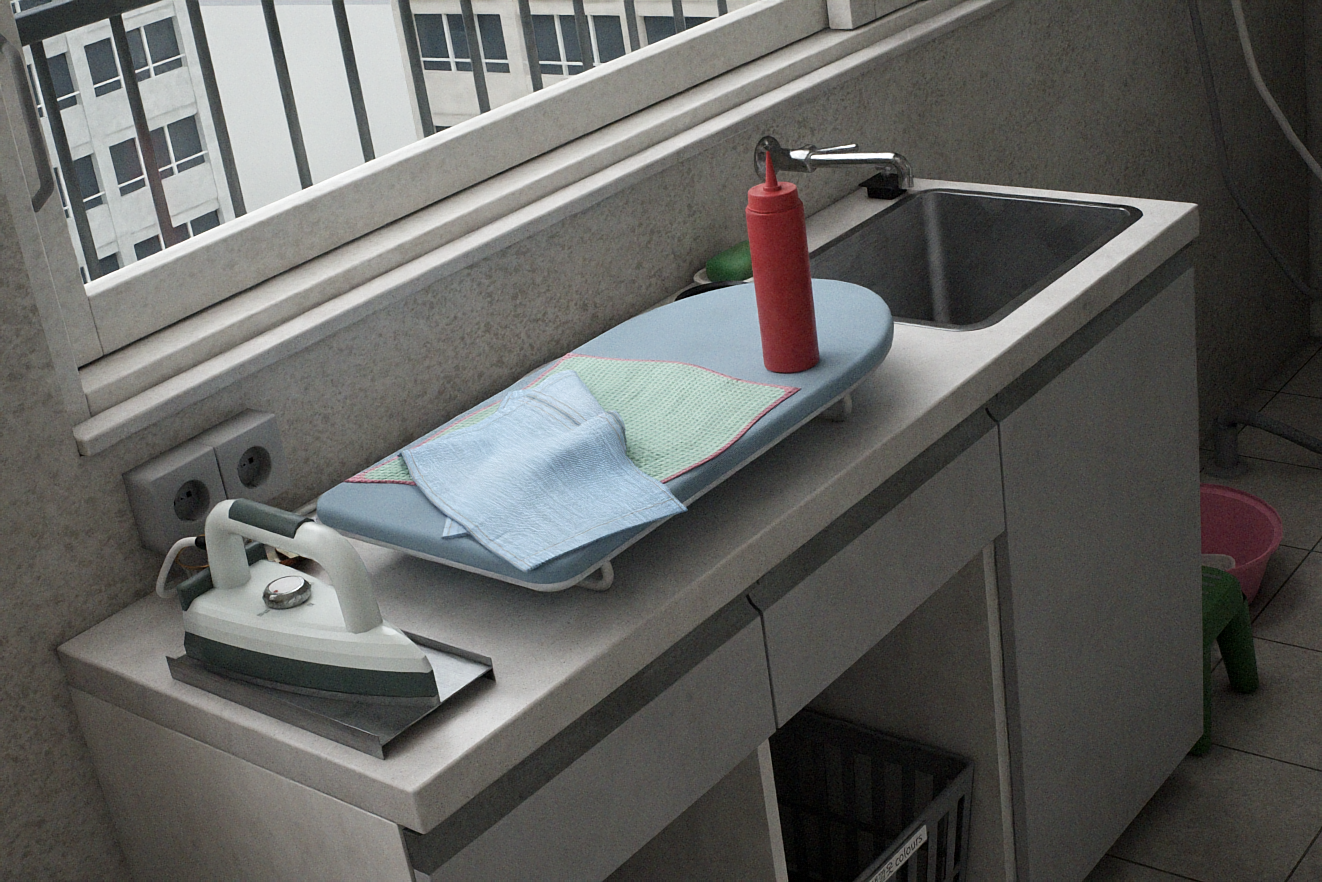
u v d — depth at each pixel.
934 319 2.491
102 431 1.612
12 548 1.570
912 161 2.581
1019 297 2.038
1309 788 2.537
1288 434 3.329
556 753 1.488
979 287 2.442
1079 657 2.200
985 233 2.401
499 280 1.985
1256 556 3.059
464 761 1.374
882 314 1.850
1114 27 3.000
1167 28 3.158
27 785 1.617
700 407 1.702
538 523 1.516
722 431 1.646
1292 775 2.570
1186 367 2.313
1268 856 2.420
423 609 1.587
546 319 2.052
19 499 1.568
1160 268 2.207
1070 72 2.903
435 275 1.894
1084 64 2.936
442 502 1.582
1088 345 2.094
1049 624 2.121
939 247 2.452
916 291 2.448
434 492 1.601
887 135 2.521
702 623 1.595
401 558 1.681
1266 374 3.768
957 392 1.850
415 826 1.356
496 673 1.473
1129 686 2.333
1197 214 2.245
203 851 1.600
